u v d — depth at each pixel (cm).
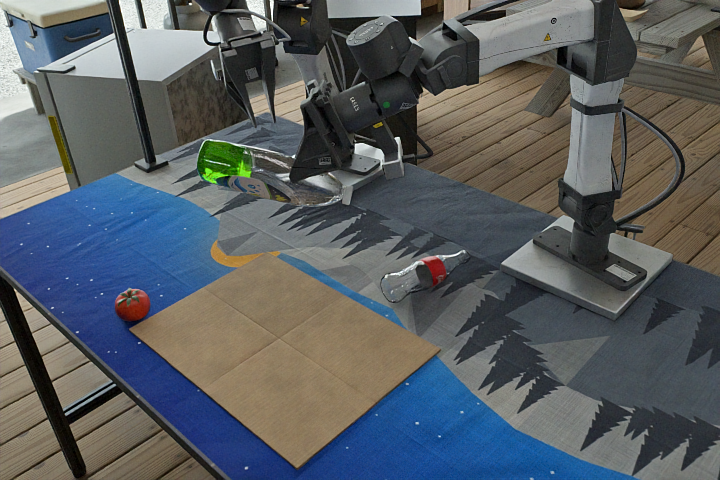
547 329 107.3
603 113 100.7
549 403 94.3
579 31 92.5
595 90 98.2
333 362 102.8
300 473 86.5
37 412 203.0
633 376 97.7
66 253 133.5
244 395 98.0
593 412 92.5
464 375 99.7
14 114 413.2
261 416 94.4
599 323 107.8
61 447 176.7
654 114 363.9
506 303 113.3
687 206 282.7
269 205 145.5
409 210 140.7
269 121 184.7
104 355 107.5
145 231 139.0
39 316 242.5
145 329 111.8
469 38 87.9
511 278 119.1
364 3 276.3
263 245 132.3
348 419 93.2
